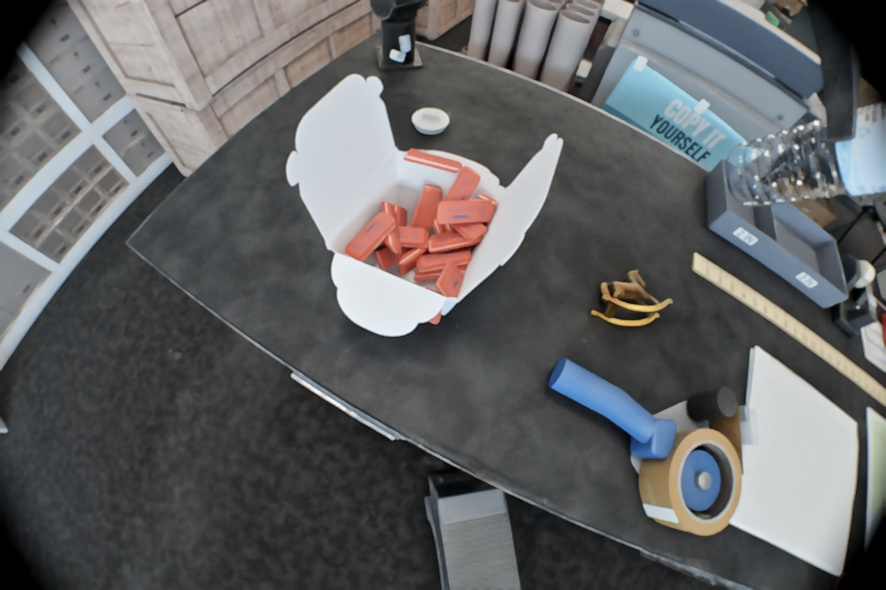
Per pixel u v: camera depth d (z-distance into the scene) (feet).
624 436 1.025
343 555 3.128
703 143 2.434
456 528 2.044
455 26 7.936
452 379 1.071
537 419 1.035
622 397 0.942
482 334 1.140
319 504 3.334
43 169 3.130
